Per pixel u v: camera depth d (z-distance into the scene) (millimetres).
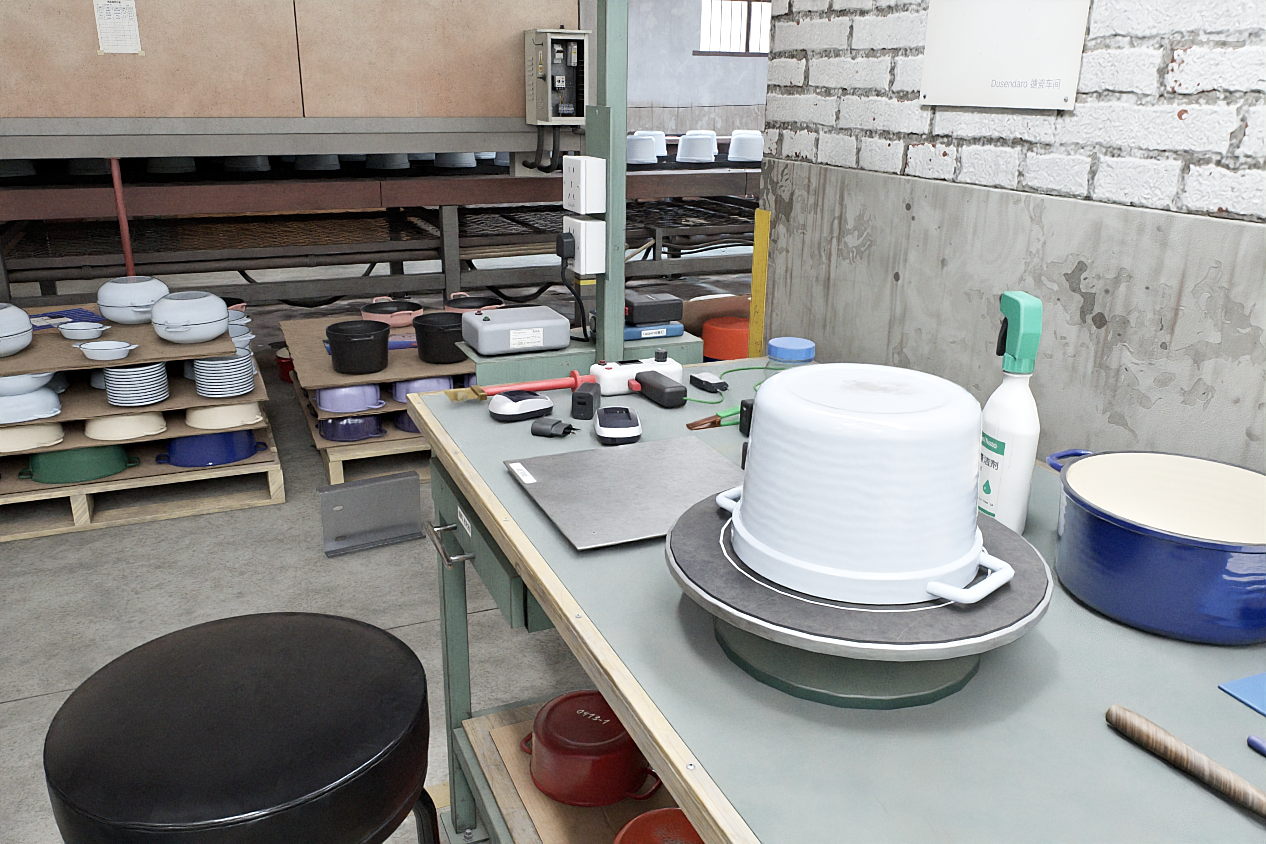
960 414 796
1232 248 1097
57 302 4562
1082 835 683
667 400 1550
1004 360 1106
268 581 2795
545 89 4358
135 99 4108
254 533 3090
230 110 4257
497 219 6036
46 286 5902
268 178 5249
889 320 1663
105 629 2542
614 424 1400
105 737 914
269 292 4910
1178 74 1135
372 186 4924
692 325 4306
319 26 4292
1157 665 886
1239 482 1046
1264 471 1093
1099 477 1085
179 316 3178
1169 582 901
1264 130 1052
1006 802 714
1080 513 963
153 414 3164
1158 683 859
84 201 4460
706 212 6502
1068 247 1303
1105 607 953
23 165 4807
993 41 1375
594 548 1093
